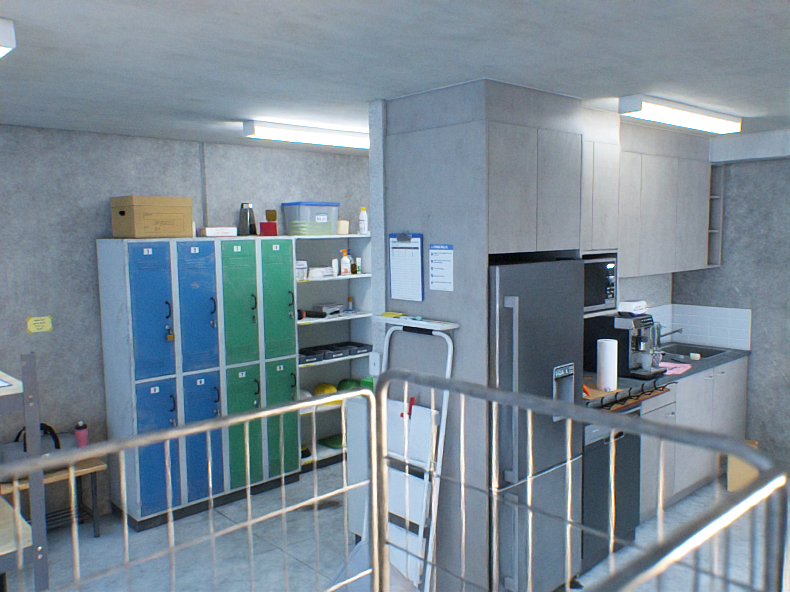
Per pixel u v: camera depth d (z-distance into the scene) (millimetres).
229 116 3736
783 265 4892
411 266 3229
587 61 2616
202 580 3622
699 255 4933
